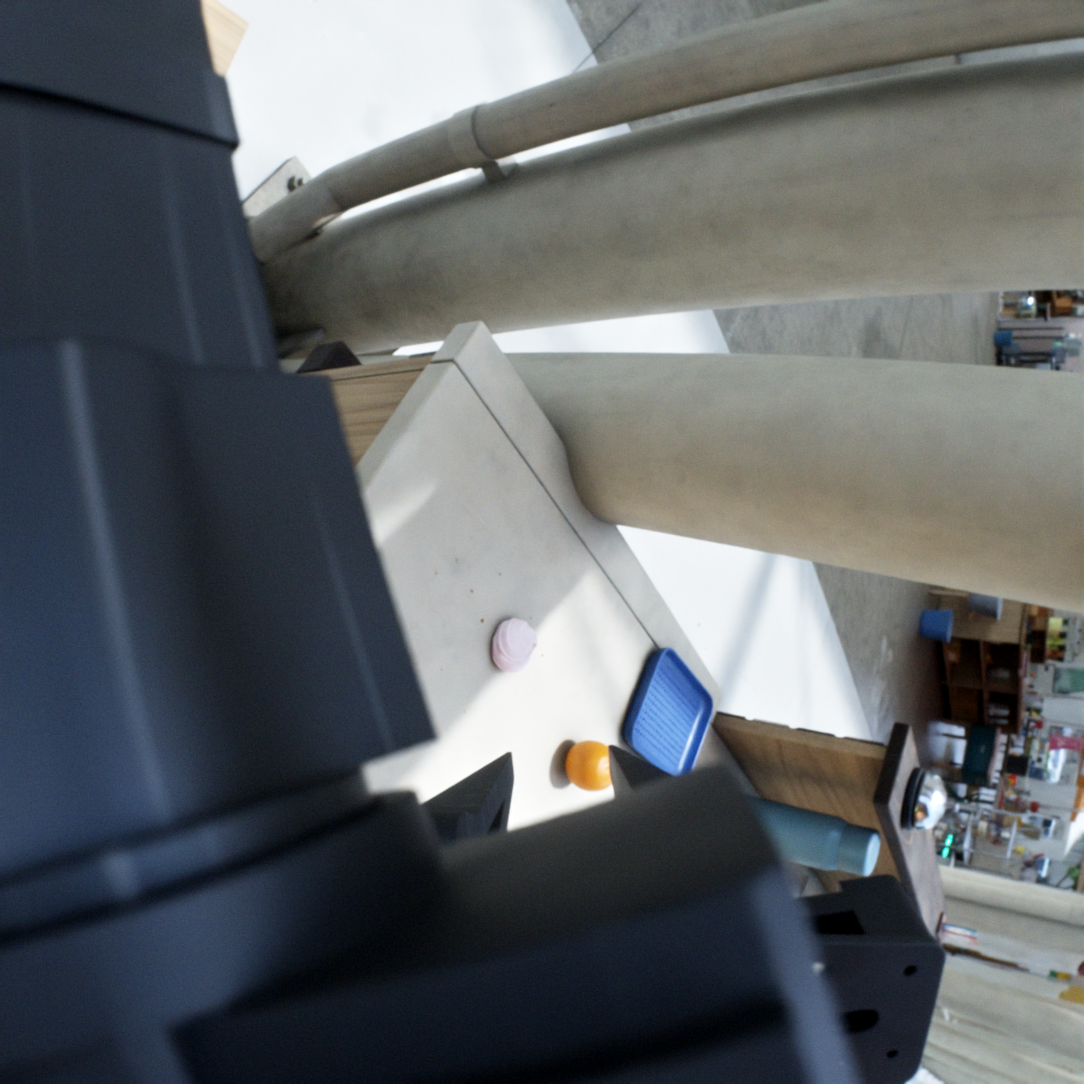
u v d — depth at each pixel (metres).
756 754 1.023
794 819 0.952
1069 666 10.421
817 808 1.111
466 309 1.076
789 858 0.950
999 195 0.613
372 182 1.046
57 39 0.058
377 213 1.146
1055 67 0.567
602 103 0.800
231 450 0.058
